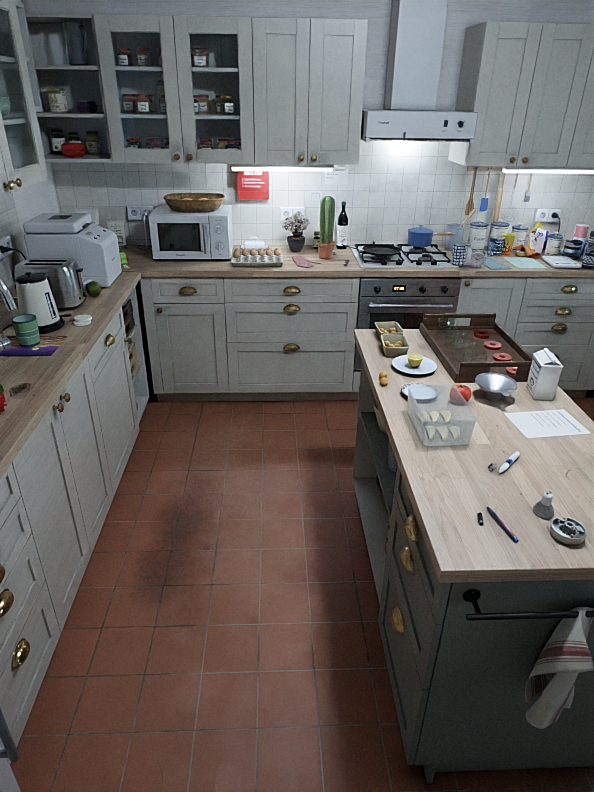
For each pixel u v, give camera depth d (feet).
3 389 5.581
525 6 10.261
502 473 4.928
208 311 10.805
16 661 5.249
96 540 7.769
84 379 7.377
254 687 6.241
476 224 11.690
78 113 10.032
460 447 5.286
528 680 4.300
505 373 6.658
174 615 7.088
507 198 11.905
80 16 9.174
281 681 6.309
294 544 8.235
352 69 9.643
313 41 9.420
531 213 12.078
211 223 10.557
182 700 6.097
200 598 7.332
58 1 9.941
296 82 9.703
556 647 4.028
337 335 11.160
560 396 6.216
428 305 10.636
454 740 5.051
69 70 10.045
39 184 10.622
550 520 4.387
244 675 6.369
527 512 4.468
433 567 4.409
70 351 7.050
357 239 12.197
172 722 5.883
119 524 8.569
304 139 10.147
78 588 7.455
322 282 10.617
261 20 9.248
